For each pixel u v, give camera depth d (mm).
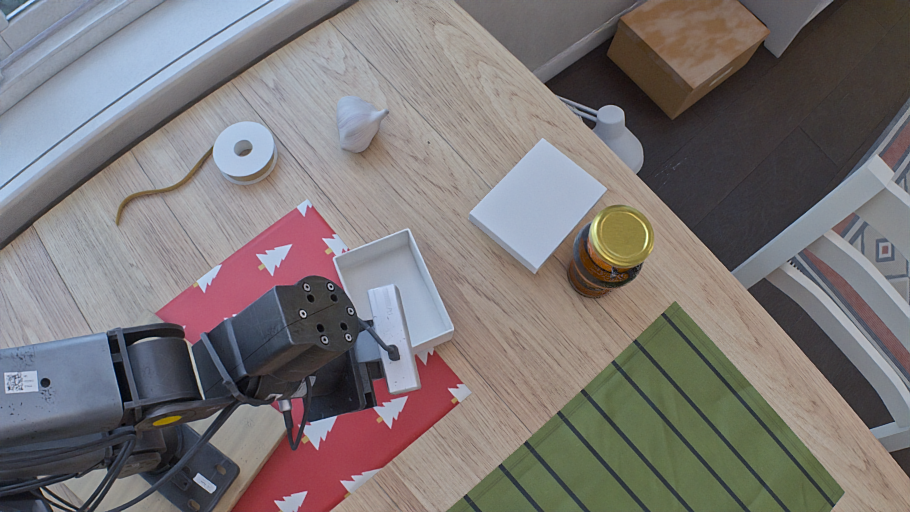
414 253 727
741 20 1674
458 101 822
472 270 746
